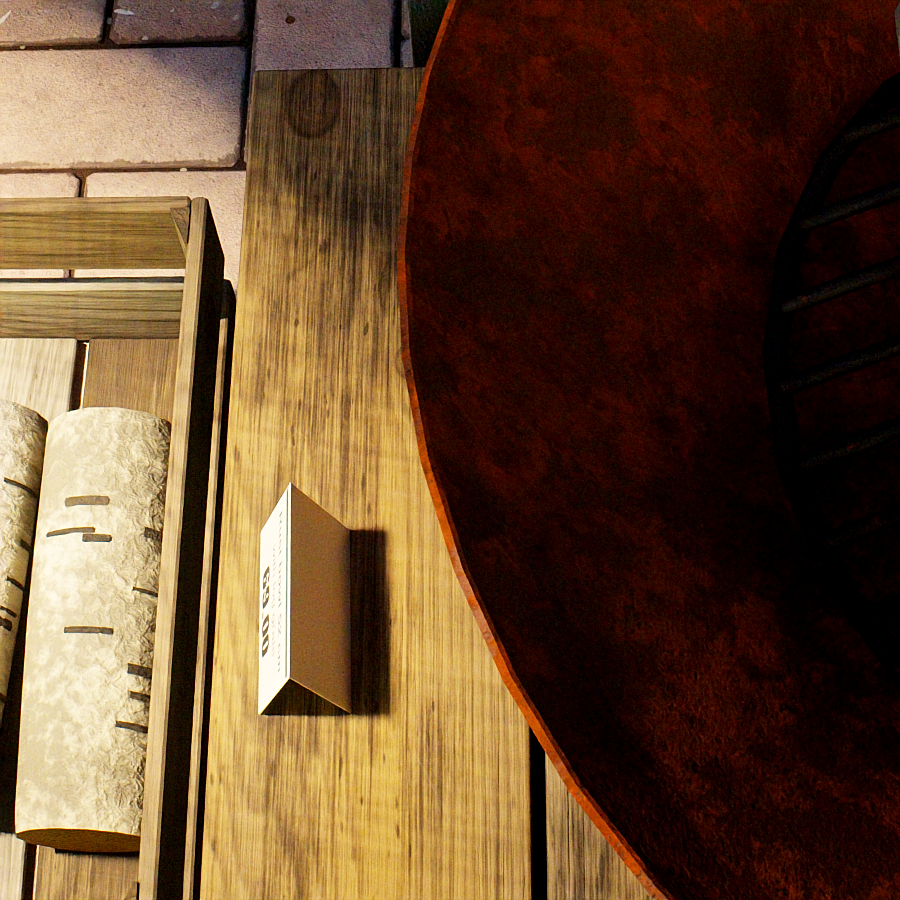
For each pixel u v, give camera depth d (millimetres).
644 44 543
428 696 722
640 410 493
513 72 506
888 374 560
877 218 584
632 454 480
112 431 960
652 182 535
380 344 820
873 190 548
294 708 722
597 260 508
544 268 491
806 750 435
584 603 426
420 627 740
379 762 706
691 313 529
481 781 699
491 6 502
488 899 670
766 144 569
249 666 733
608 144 526
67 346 1073
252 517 773
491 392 451
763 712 439
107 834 845
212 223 959
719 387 525
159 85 1198
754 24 570
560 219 503
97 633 891
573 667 404
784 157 573
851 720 459
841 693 468
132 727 870
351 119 894
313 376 812
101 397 1052
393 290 836
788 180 573
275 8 1230
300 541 714
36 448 989
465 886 674
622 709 405
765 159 568
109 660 885
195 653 863
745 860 383
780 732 436
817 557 486
